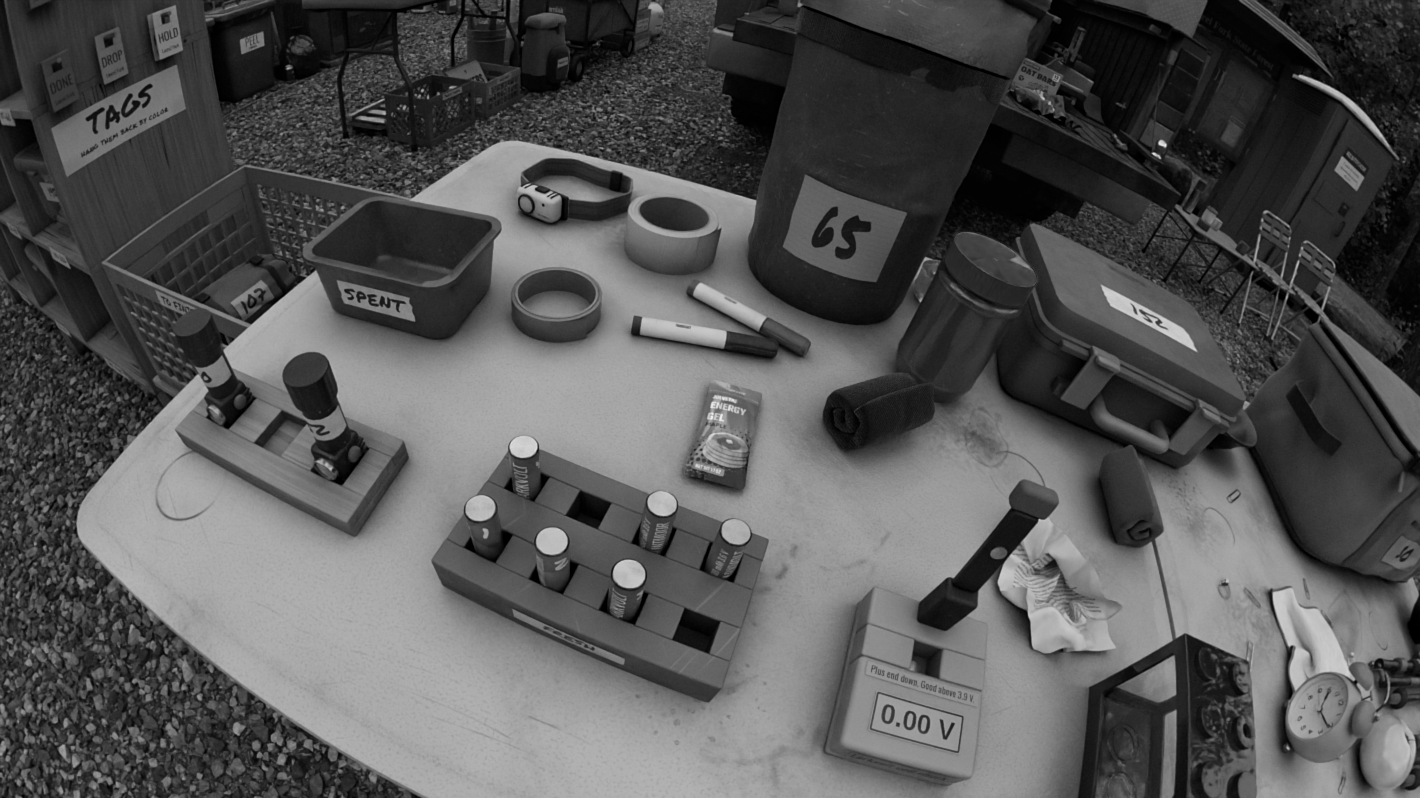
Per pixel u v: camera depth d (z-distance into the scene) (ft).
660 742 0.933
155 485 1.030
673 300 1.864
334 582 1.014
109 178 2.217
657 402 1.534
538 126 8.818
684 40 15.625
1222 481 1.739
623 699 0.981
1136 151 5.091
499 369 1.519
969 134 1.447
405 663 0.939
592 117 9.444
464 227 1.651
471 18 9.465
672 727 0.957
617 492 1.174
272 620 0.918
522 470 1.071
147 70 2.170
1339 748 0.724
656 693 1.000
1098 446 1.736
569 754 0.888
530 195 2.015
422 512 1.176
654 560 1.078
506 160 2.429
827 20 1.384
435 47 12.169
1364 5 18.355
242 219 3.495
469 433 1.352
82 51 1.659
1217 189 12.975
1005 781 0.924
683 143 9.157
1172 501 1.604
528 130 8.644
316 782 2.314
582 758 0.887
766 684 1.044
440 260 1.743
